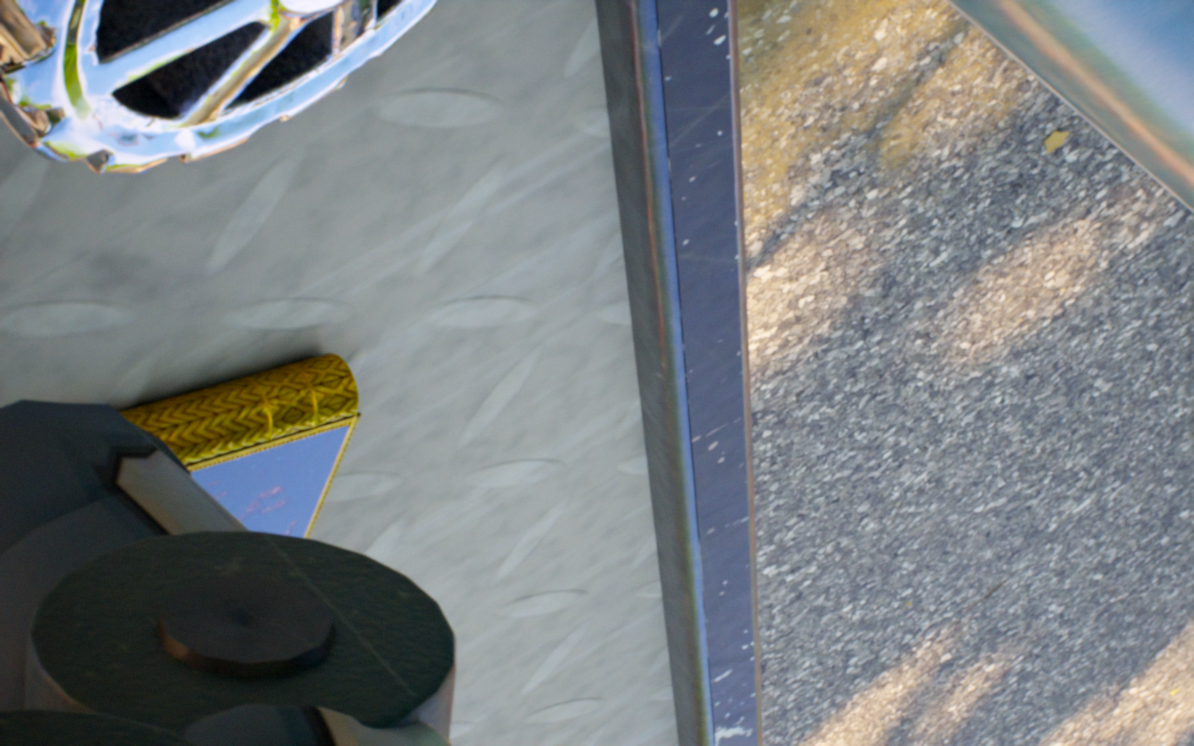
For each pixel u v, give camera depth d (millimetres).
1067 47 162
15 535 111
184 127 259
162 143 257
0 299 406
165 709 99
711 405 543
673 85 441
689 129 455
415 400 501
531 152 458
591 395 540
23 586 108
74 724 81
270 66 267
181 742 81
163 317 434
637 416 559
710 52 439
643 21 424
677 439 551
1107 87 170
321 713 99
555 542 584
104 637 102
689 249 487
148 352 439
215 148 265
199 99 255
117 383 441
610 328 523
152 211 410
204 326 443
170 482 116
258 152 414
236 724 98
